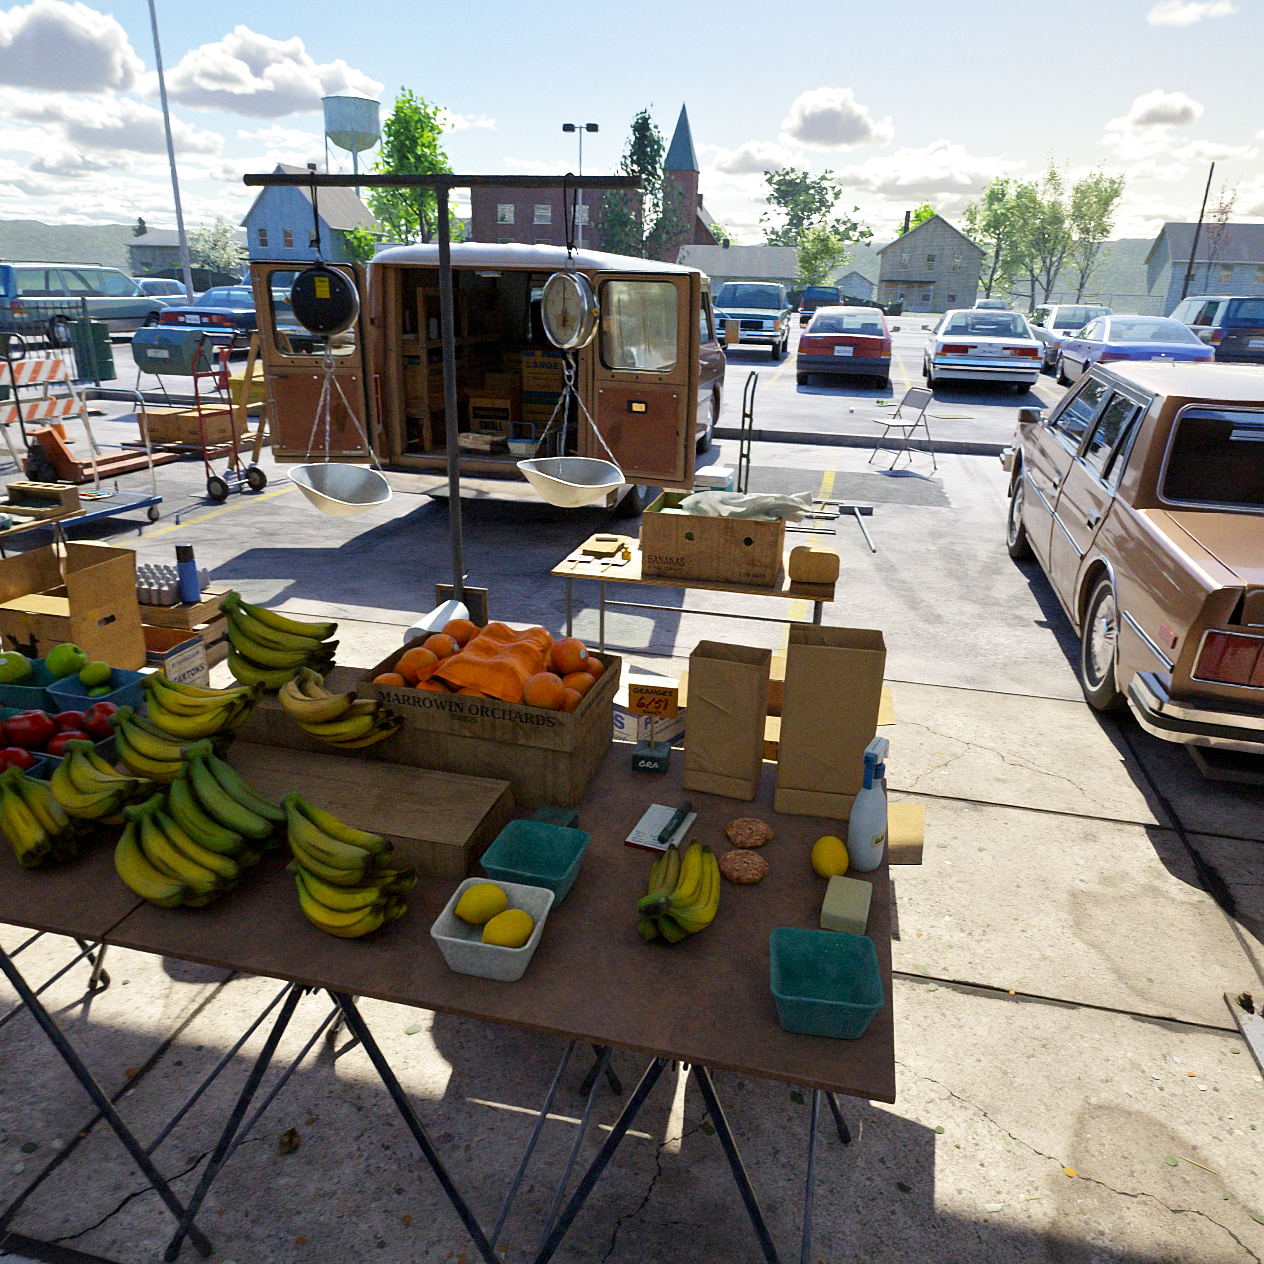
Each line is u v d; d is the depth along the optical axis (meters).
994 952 2.528
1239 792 3.400
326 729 1.654
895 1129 1.982
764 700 1.769
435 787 1.673
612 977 1.324
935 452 10.617
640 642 4.661
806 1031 1.224
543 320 2.705
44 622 3.325
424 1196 1.807
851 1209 1.806
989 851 2.989
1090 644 4.203
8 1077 2.045
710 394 9.651
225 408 9.560
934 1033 2.244
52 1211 1.756
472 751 1.736
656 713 1.861
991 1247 1.742
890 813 2.229
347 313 2.792
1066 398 5.419
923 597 5.490
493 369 7.620
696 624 4.935
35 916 1.413
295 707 1.645
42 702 1.942
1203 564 3.138
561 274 2.598
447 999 1.274
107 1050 2.124
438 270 7.081
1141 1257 1.732
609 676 1.844
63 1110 1.969
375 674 1.815
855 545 6.582
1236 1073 2.154
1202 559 3.179
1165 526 3.517
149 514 6.616
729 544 3.543
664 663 4.410
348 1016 1.385
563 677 1.864
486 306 8.116
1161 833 3.120
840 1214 1.796
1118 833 3.112
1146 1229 1.785
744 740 1.753
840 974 1.318
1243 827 3.172
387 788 1.665
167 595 4.050
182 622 4.057
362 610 4.994
